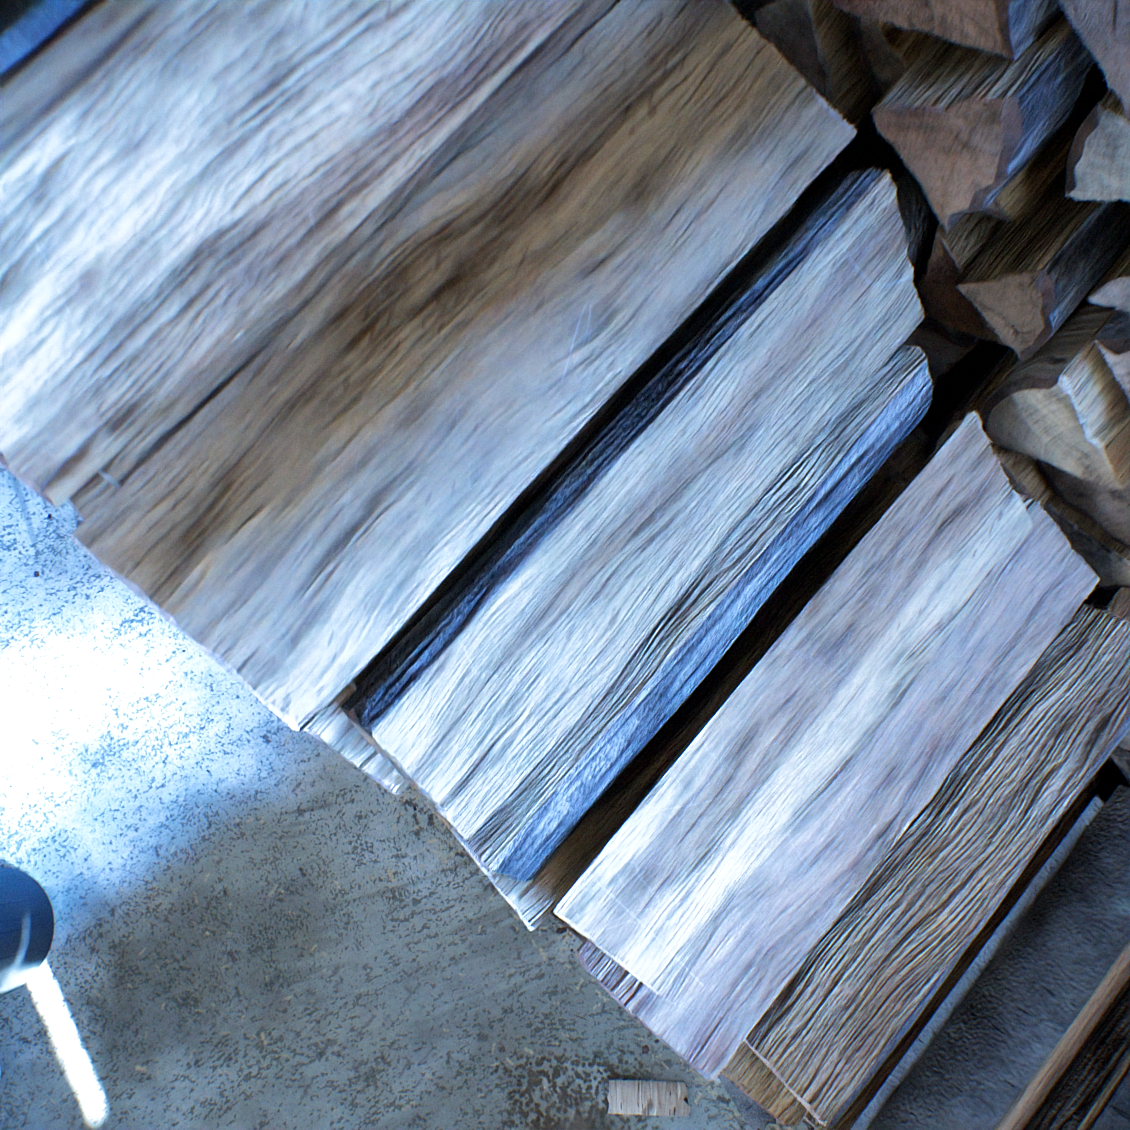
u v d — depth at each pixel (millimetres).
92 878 1682
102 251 307
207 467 374
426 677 386
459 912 1666
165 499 370
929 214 543
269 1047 1619
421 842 1693
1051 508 616
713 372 418
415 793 1712
